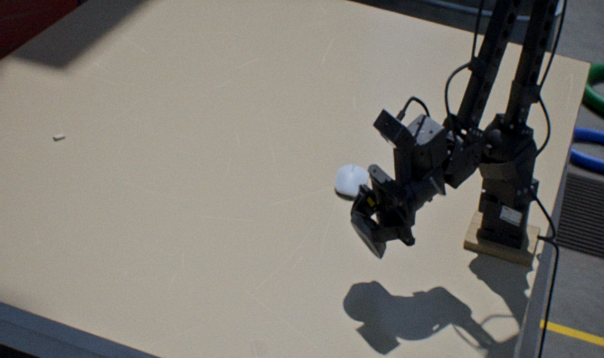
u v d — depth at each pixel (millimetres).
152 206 2384
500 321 2202
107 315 2056
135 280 2157
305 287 2211
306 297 2184
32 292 2084
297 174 2579
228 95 2870
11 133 2564
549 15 2299
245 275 2218
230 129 2718
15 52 2916
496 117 2367
